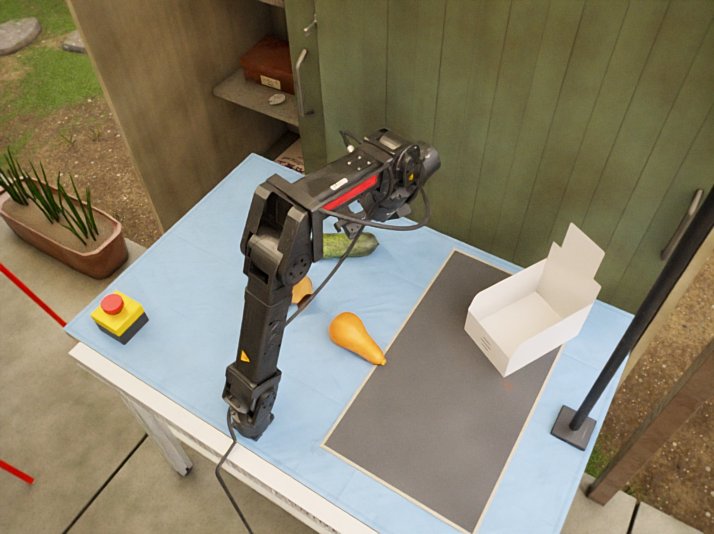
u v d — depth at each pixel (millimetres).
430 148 991
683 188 1006
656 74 899
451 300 1190
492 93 1072
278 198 777
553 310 1169
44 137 3327
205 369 1109
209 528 1687
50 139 3315
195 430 1038
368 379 1085
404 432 1021
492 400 1054
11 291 2224
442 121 1179
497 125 1117
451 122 1169
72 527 1695
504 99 1070
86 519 1708
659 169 1004
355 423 1033
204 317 1181
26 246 2362
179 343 1145
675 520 1673
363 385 1078
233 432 1009
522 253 1319
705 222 606
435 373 1090
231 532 1679
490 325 1150
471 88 1088
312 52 1273
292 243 763
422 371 1093
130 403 1394
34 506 1733
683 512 2017
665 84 903
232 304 1199
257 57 2104
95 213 2261
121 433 1868
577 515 1688
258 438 1019
